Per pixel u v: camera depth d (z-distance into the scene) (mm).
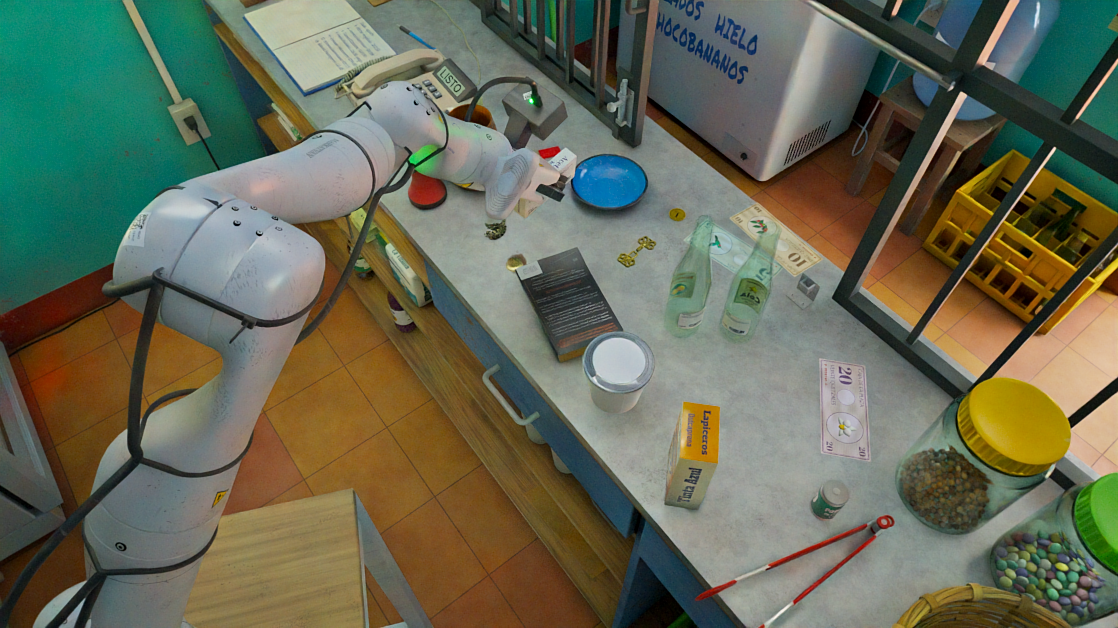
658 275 1207
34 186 1930
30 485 1707
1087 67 2069
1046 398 838
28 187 1922
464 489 1949
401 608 1437
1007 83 800
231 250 433
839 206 2549
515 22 1517
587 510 1487
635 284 1196
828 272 1211
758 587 918
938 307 1020
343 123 643
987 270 2367
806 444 1031
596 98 1403
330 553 987
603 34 1284
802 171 2650
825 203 2557
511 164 854
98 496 480
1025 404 834
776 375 1096
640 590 1426
